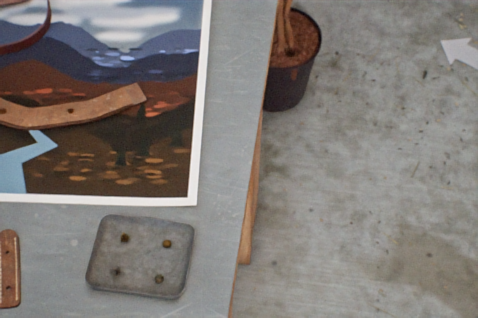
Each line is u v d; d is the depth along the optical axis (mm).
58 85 914
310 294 1801
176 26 969
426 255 1861
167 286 765
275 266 1841
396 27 2298
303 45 1983
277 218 1918
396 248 1872
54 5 991
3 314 749
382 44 2258
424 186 1975
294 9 2039
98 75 923
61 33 963
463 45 2254
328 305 1785
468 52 2238
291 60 1950
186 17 976
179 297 761
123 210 817
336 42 2261
